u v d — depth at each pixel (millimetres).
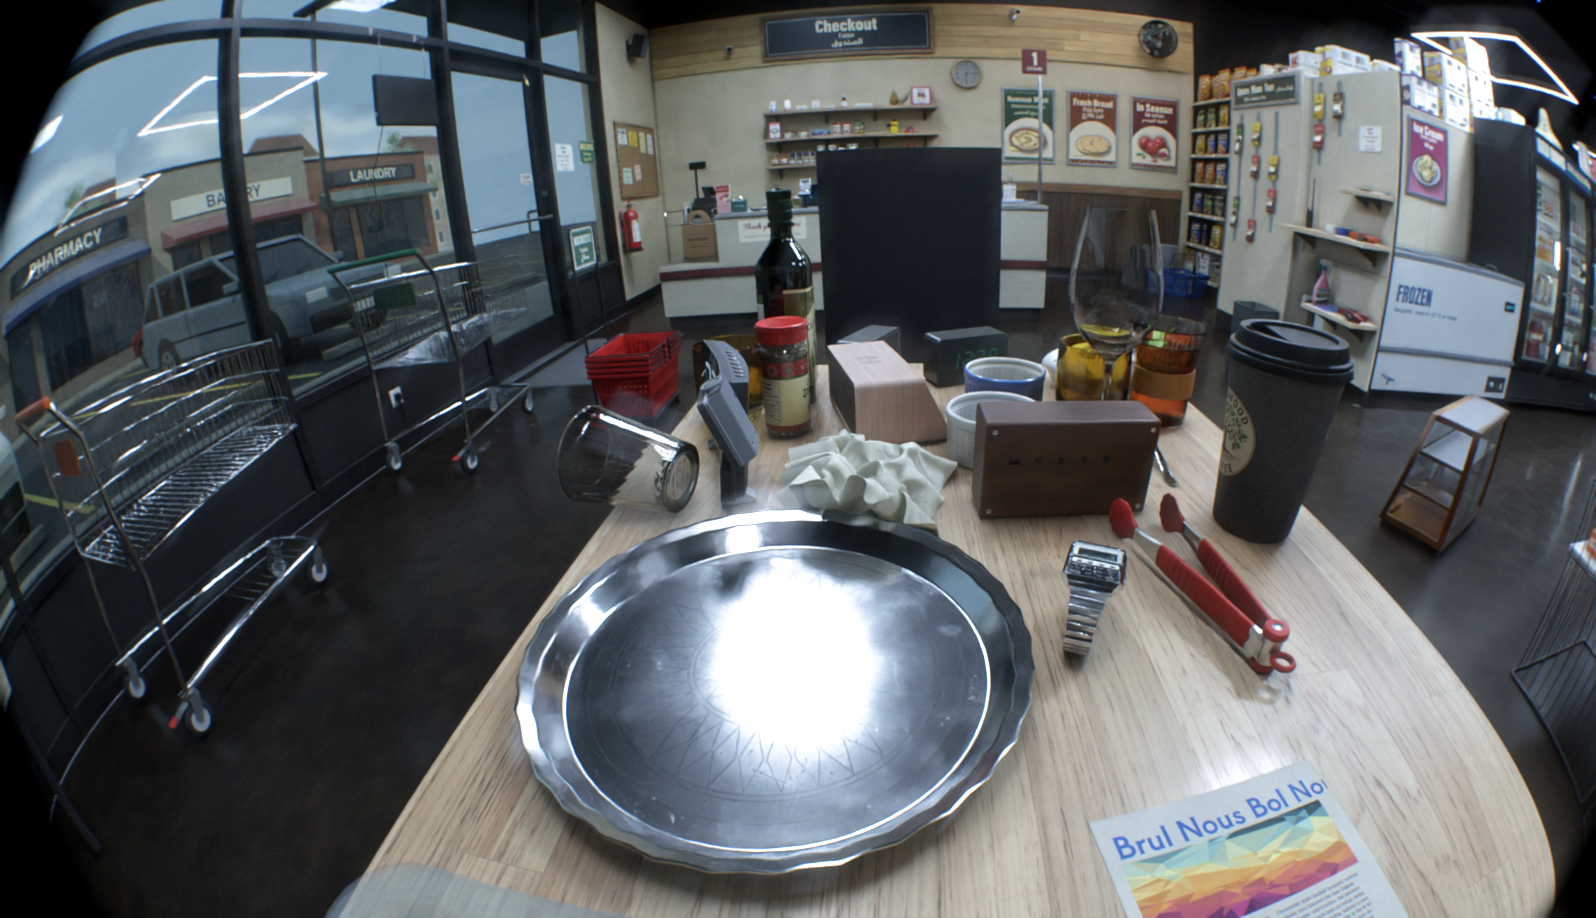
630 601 396
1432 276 2479
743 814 251
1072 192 5979
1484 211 2599
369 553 1949
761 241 4434
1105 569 321
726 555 442
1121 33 5163
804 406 623
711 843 238
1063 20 5194
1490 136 2295
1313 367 335
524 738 268
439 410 3092
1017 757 272
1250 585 367
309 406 2197
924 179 2825
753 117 5984
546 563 1877
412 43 2500
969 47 5447
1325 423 357
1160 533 434
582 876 222
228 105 1498
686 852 219
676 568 427
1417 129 2626
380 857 216
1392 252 2347
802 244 4418
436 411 3066
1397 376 2767
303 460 2165
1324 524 1784
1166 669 311
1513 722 864
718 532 445
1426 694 250
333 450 2347
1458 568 1442
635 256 5785
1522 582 1288
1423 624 1269
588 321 4895
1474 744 206
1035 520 465
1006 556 424
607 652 351
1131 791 245
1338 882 175
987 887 213
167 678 1252
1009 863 222
